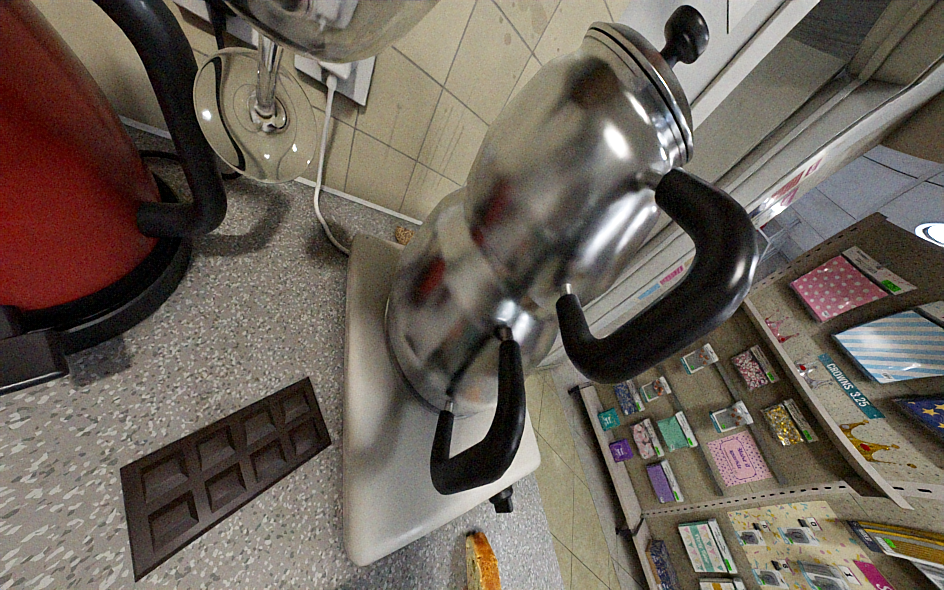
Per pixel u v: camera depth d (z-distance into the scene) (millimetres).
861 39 750
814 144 697
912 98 636
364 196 372
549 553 294
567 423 1907
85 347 132
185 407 156
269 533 156
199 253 204
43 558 101
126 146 132
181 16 173
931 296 841
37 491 106
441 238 158
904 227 1211
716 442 1397
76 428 119
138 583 111
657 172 95
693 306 66
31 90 92
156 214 147
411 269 177
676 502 1541
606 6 268
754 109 809
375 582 181
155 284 158
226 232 228
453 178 398
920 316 825
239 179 262
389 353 216
